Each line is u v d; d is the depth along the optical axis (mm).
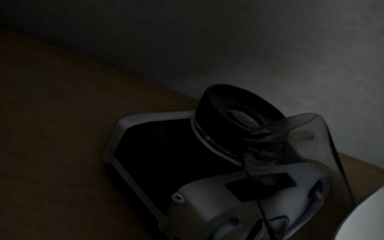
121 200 249
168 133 252
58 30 355
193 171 234
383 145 433
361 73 393
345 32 373
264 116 279
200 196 223
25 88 289
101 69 347
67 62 334
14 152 243
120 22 356
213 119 251
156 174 234
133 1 348
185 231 224
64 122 280
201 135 259
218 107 264
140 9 352
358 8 364
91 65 345
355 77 395
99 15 352
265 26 366
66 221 223
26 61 313
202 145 257
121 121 250
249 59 379
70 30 356
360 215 214
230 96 281
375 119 417
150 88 356
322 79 393
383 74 395
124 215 242
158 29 361
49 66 320
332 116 412
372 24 372
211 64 379
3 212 211
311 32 371
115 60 371
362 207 215
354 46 380
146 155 238
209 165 244
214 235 226
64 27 354
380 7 365
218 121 249
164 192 231
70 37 359
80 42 361
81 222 226
